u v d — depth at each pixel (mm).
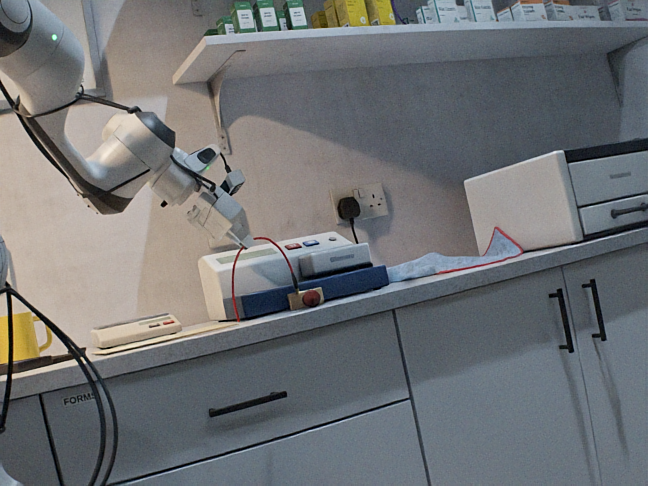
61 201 1609
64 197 1613
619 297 1587
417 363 1358
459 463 1371
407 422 1336
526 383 1455
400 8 2040
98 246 1632
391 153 1970
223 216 1261
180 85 1753
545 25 1910
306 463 1248
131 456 1131
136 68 1713
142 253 1672
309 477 1247
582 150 1618
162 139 1222
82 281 1609
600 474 1515
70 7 1655
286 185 1836
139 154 1211
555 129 2222
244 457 1205
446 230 2013
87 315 1605
